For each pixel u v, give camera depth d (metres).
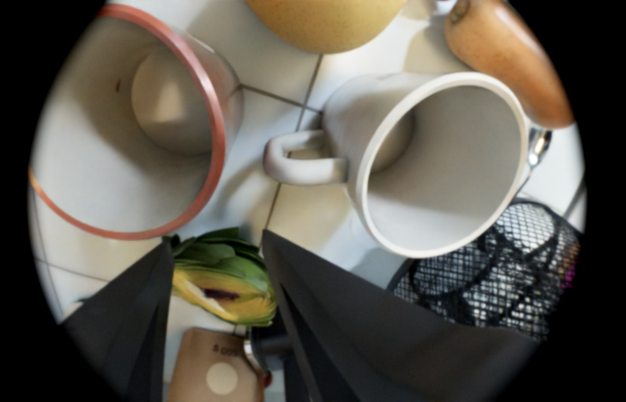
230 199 0.189
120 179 0.111
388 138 0.177
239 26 0.138
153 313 0.054
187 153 0.162
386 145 0.180
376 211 0.136
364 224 0.098
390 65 0.160
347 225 0.216
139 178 0.120
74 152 0.093
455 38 0.132
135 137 0.140
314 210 0.204
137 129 0.145
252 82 0.154
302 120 0.169
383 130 0.081
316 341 0.060
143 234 0.086
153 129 0.152
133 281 0.050
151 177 0.125
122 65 0.115
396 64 0.160
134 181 0.116
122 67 0.117
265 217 0.200
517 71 0.129
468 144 0.126
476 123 0.114
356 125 0.099
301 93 0.161
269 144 0.125
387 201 0.152
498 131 0.102
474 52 0.130
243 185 0.185
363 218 0.096
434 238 0.118
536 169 0.219
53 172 0.080
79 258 0.194
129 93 0.137
